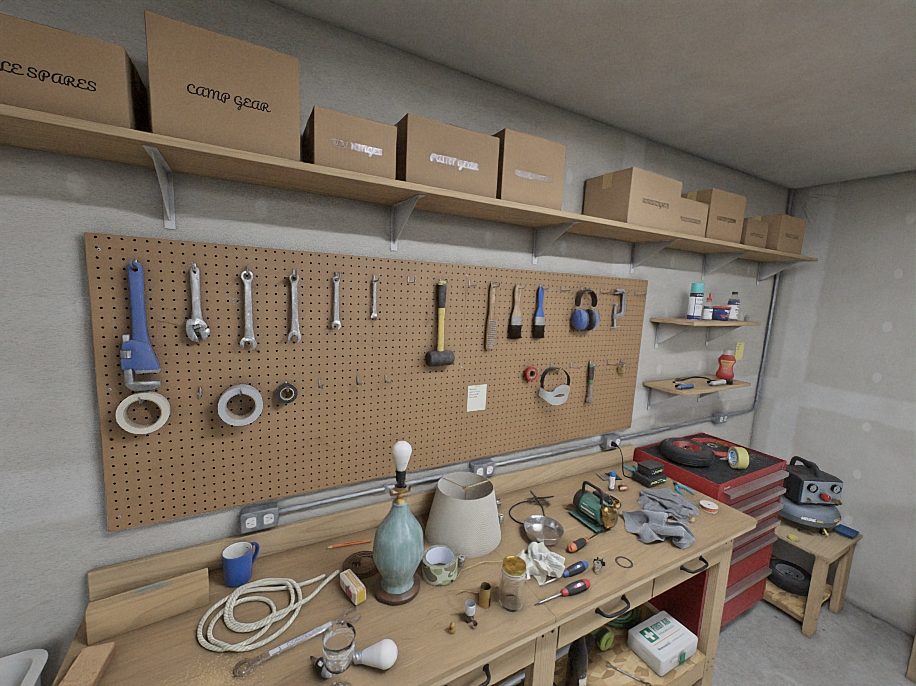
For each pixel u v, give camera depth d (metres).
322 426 1.335
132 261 1.030
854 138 1.817
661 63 1.304
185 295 1.095
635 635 1.743
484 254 1.576
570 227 1.621
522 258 1.670
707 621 1.739
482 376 1.628
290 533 1.338
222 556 1.167
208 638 0.999
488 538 1.385
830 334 2.521
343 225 1.296
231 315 1.156
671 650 1.680
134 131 0.813
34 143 0.884
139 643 0.986
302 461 1.320
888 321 2.298
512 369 1.700
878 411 2.343
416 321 1.446
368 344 1.371
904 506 2.264
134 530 1.142
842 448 2.486
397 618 1.094
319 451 1.343
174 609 1.065
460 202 1.250
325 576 1.225
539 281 1.701
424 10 1.110
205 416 1.162
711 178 2.227
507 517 1.602
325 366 1.310
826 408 2.547
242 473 1.235
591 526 1.550
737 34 1.147
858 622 2.324
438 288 1.443
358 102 1.263
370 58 1.262
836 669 2.018
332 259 1.271
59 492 1.048
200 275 1.105
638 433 2.221
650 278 2.099
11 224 0.934
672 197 1.705
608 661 1.695
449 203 1.274
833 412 2.518
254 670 0.932
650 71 1.352
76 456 1.054
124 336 1.018
